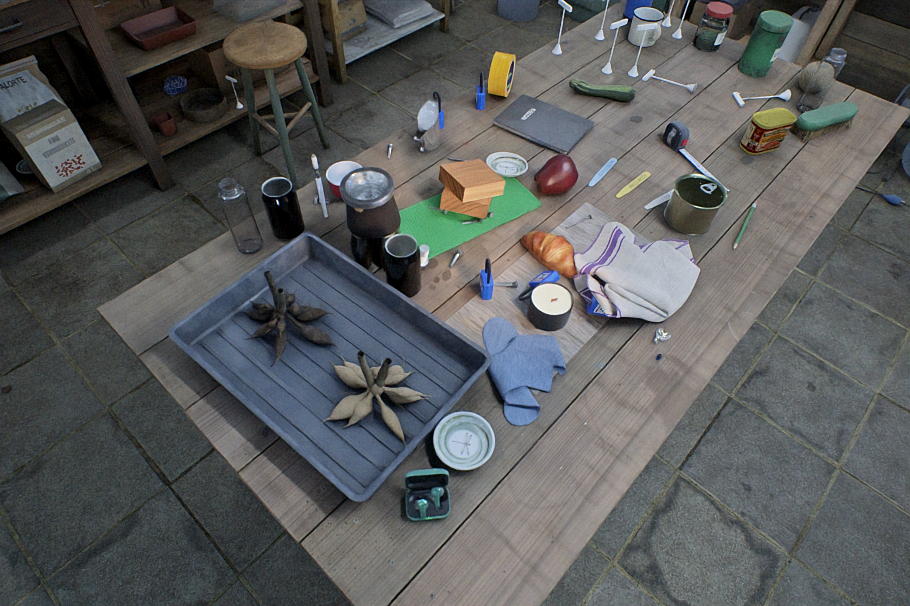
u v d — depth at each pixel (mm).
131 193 2400
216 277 1101
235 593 1487
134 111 2133
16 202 2104
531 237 1148
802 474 1732
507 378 959
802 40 2734
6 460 1685
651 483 1700
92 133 2366
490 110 1467
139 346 1000
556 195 1275
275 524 1596
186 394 946
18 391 1823
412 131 1403
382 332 1031
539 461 894
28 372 1866
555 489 867
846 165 1373
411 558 800
